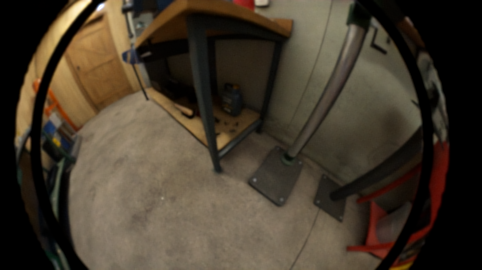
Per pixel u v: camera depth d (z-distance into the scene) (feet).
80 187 1.762
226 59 2.881
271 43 1.834
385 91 0.794
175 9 0.439
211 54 3.072
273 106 2.883
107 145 3.095
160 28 0.730
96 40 2.449
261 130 3.725
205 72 0.949
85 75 3.134
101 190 1.939
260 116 3.134
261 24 0.894
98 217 1.438
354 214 1.679
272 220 1.913
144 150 3.026
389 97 0.770
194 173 2.618
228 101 2.860
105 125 4.022
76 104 3.290
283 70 2.086
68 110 2.859
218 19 0.657
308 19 1.055
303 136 1.952
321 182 2.379
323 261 1.162
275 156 2.813
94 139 3.306
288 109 2.613
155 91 4.791
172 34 1.267
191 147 3.167
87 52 2.416
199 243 1.599
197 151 3.076
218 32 1.717
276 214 1.992
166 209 1.979
